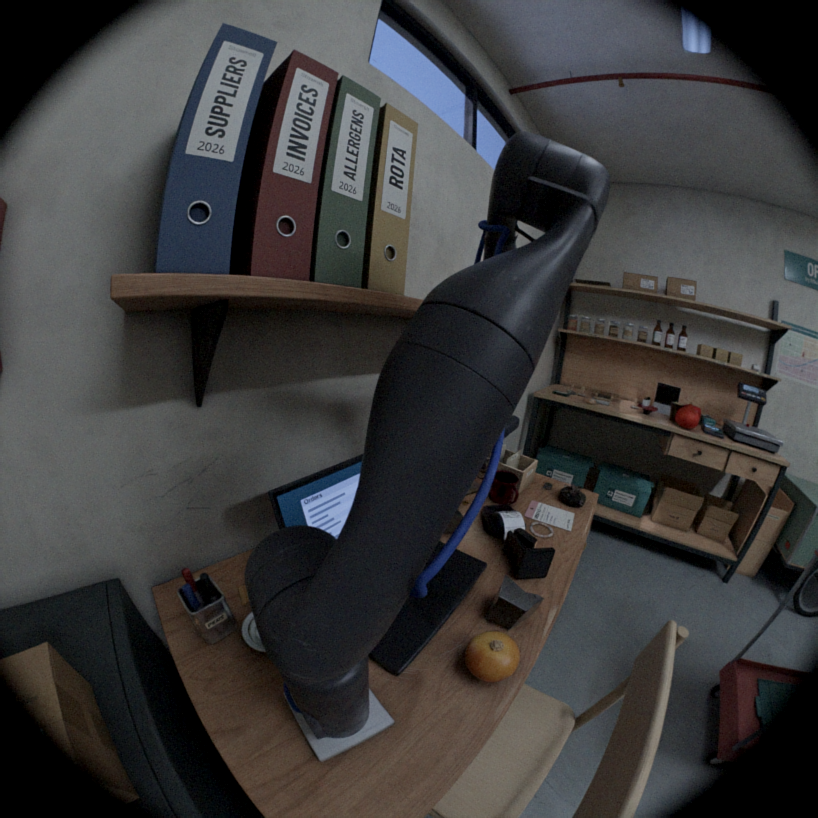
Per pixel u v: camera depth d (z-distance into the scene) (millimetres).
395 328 801
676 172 1151
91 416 305
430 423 150
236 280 240
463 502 857
